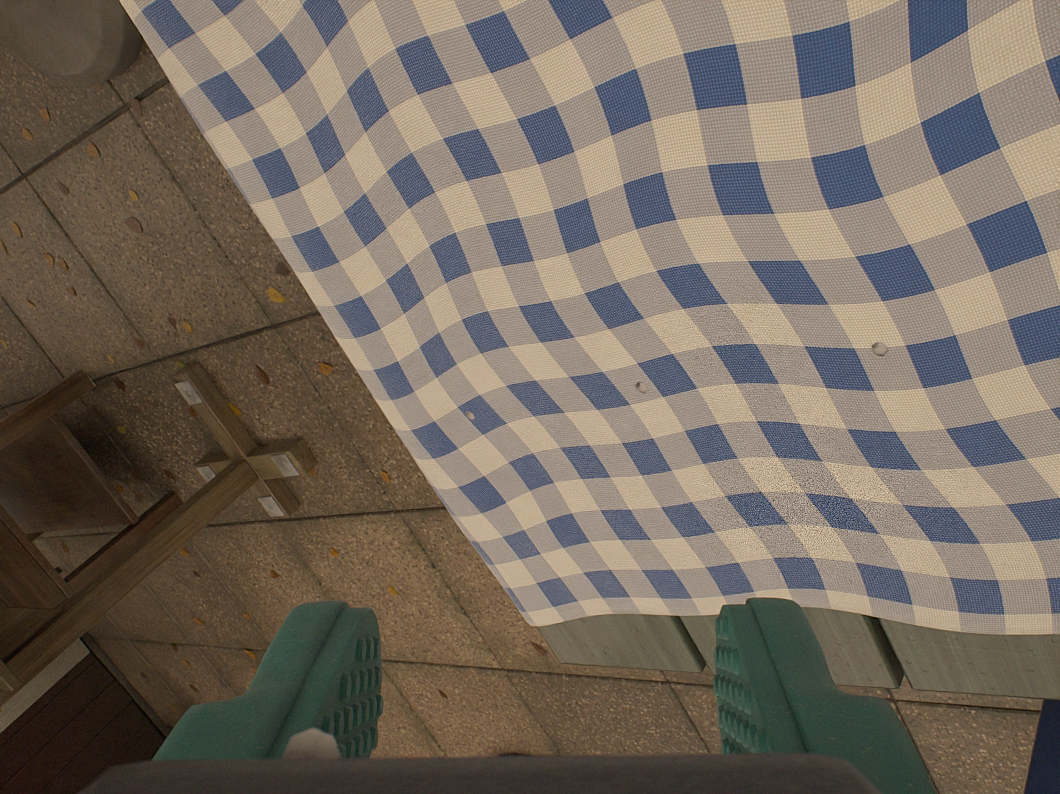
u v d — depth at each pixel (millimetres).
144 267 2170
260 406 2260
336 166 580
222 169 1845
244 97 574
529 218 530
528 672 2350
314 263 631
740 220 467
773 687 108
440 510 2137
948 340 449
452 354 625
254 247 1933
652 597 666
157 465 2701
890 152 413
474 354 615
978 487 486
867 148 416
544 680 2329
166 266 2124
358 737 119
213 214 1937
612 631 714
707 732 2115
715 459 564
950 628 548
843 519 542
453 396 649
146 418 2574
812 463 530
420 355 641
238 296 2055
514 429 638
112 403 2622
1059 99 369
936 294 439
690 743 2172
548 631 756
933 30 377
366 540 2368
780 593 600
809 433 519
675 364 538
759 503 566
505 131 505
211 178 1877
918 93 393
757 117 433
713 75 432
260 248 1925
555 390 597
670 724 2168
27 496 2921
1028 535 487
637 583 665
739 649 117
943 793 1840
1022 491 475
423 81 513
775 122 430
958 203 411
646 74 448
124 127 1921
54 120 2023
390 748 3020
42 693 3685
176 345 2291
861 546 546
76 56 1760
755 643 118
